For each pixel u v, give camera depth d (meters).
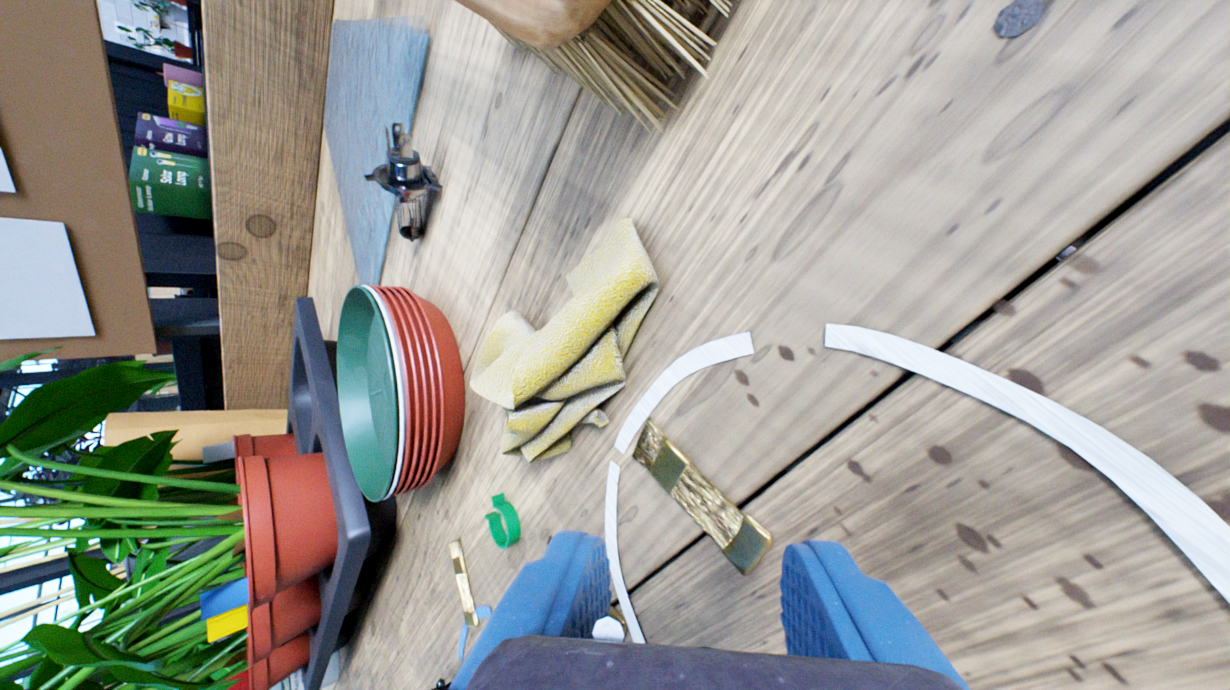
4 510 0.265
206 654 0.530
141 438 0.407
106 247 0.569
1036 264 0.086
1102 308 0.079
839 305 0.113
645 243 0.162
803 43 0.117
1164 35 0.073
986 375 0.091
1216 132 0.086
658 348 0.160
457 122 0.278
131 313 0.642
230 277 0.665
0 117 0.444
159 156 0.995
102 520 0.379
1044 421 0.085
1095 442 0.080
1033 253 0.086
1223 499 0.071
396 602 0.435
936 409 0.099
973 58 0.091
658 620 0.167
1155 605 0.077
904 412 0.103
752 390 0.133
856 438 0.111
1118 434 0.079
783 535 0.127
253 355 0.785
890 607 0.064
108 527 0.413
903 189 0.101
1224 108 0.069
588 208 0.186
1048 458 0.086
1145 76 0.075
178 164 1.004
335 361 0.491
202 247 1.028
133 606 0.286
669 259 0.154
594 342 0.165
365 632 0.547
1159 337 0.075
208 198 0.992
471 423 0.284
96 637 0.388
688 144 0.146
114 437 0.621
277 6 0.484
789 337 0.123
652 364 0.163
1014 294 0.200
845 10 0.109
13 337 0.581
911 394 0.102
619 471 0.179
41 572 1.143
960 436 0.096
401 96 0.345
